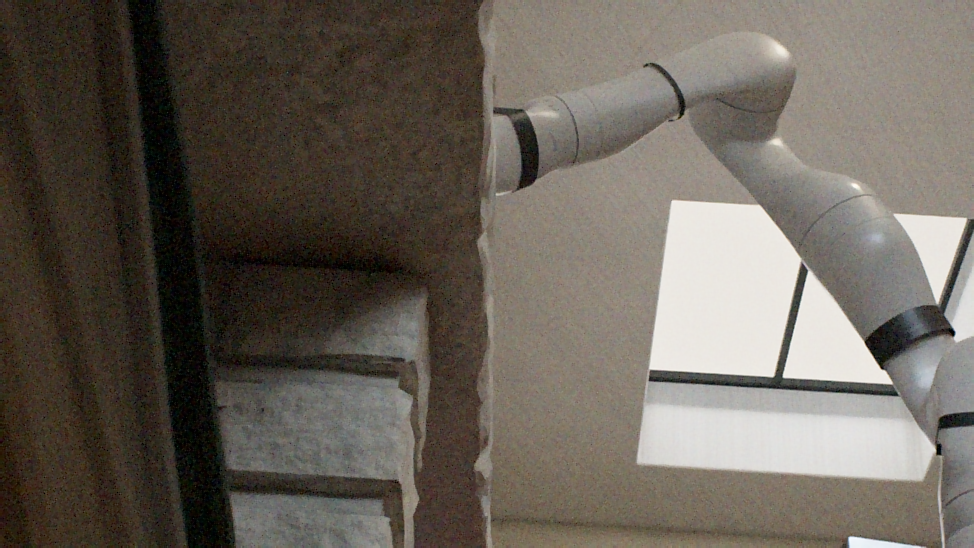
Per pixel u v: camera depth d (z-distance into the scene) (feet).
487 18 2.486
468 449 3.348
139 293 1.022
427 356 3.011
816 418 16.036
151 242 1.010
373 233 2.833
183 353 1.233
